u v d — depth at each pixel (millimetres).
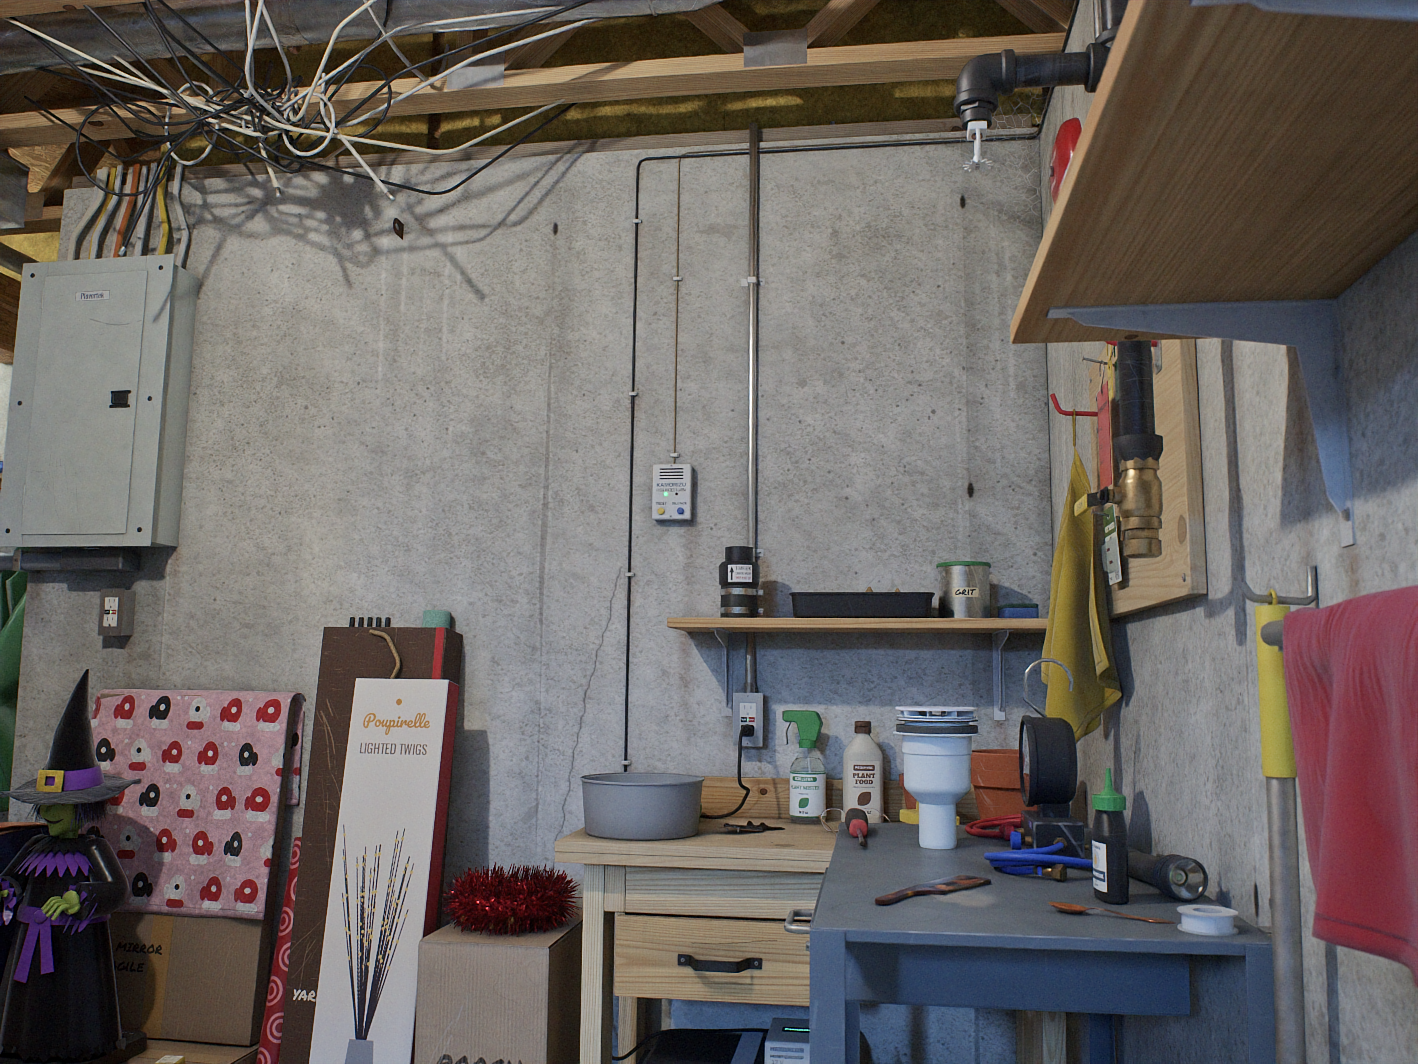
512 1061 1995
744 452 2436
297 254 2661
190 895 2378
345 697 2376
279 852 2424
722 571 2249
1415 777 553
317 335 2625
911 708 1508
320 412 2598
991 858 1304
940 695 2308
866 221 2462
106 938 2167
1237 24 504
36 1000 2091
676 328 2491
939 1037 2222
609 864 1925
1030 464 2342
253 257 2678
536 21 2105
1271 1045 947
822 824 2106
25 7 2072
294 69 2778
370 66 2262
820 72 2299
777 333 2460
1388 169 643
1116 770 1703
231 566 2582
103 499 2511
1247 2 483
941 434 2378
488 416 2535
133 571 2584
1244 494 1098
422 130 2726
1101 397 1596
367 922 2141
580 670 2428
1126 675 1633
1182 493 1252
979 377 2381
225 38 2234
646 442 2472
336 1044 2080
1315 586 913
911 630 2218
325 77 2165
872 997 1187
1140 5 495
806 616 2168
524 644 2454
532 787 2410
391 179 2650
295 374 2621
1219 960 1181
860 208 2468
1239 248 768
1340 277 818
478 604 2481
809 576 2380
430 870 2161
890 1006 2244
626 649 2412
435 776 2209
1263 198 687
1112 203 699
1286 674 732
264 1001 2352
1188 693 1303
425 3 2142
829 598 2162
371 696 2279
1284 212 707
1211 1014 1208
